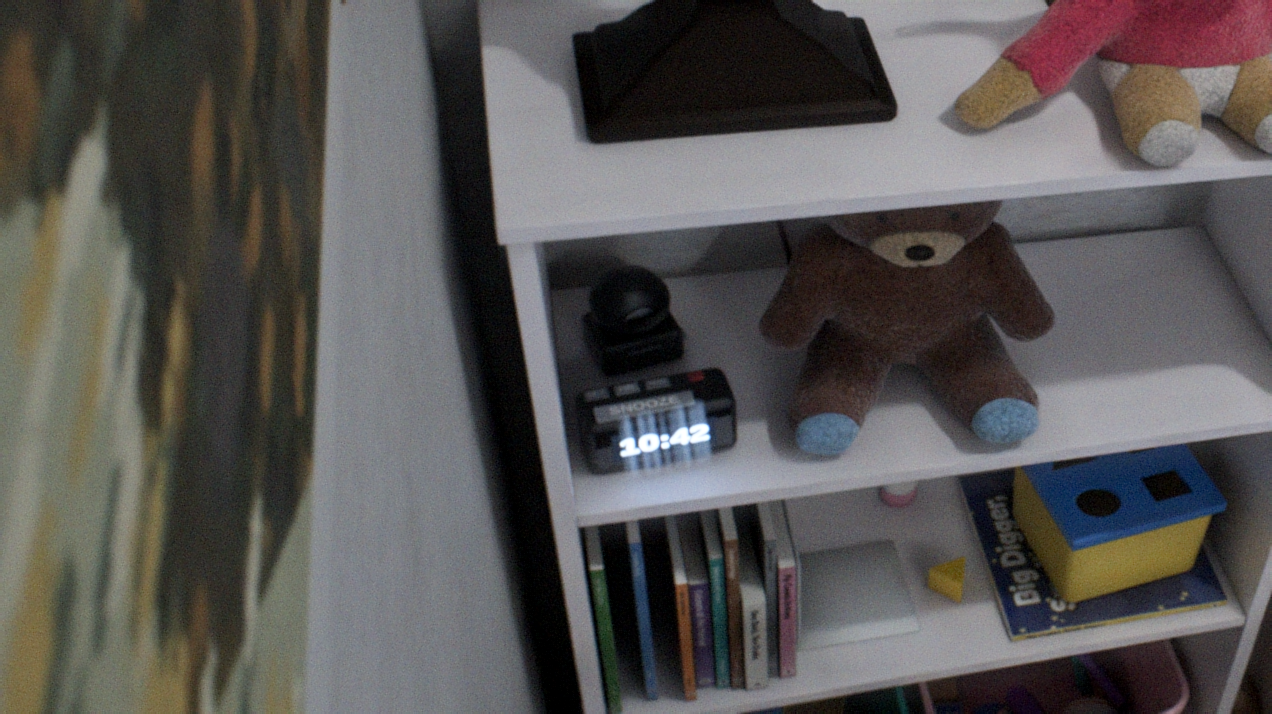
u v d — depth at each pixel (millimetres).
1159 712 1912
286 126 510
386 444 691
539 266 1161
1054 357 1493
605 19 1266
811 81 1177
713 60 1153
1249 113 1206
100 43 308
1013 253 1391
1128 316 1548
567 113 1169
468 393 1201
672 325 1415
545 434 1216
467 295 1332
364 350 660
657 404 1305
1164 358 1509
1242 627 1705
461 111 1351
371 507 621
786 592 1475
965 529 1737
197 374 350
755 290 1517
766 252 1554
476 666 975
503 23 1246
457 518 977
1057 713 2033
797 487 1344
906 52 1277
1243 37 1216
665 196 1110
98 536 268
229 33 437
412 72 1077
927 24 1312
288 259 482
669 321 1419
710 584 1443
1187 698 1838
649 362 1417
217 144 403
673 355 1427
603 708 1480
